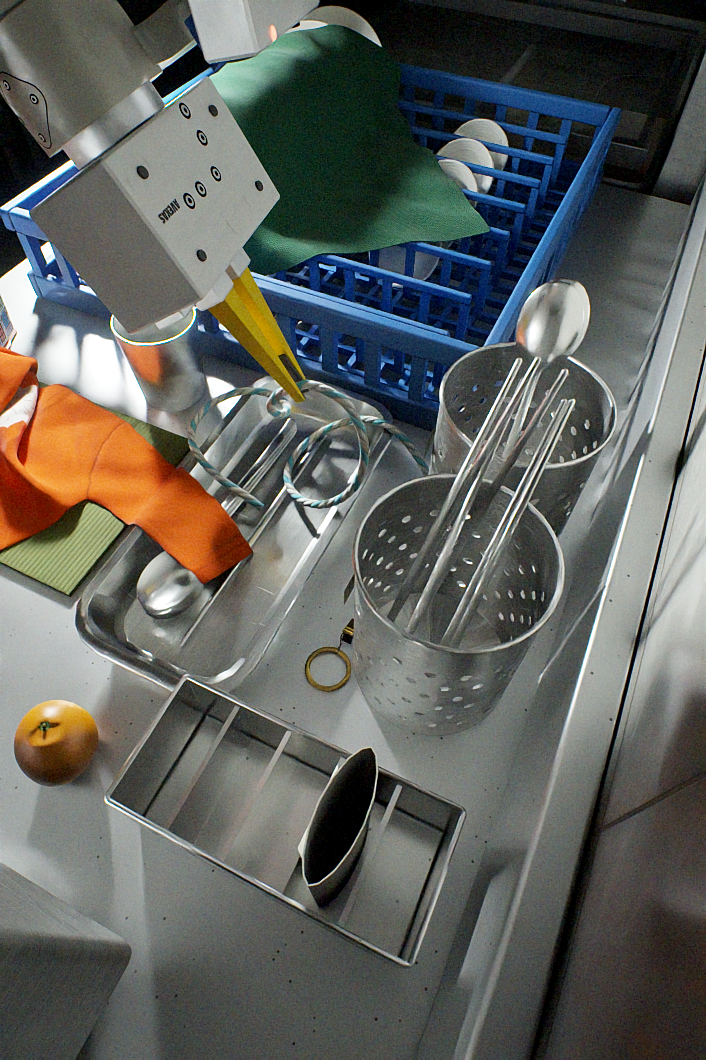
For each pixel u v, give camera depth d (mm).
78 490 530
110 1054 330
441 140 823
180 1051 331
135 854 384
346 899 369
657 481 373
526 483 354
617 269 730
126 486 535
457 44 1362
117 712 434
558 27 1214
